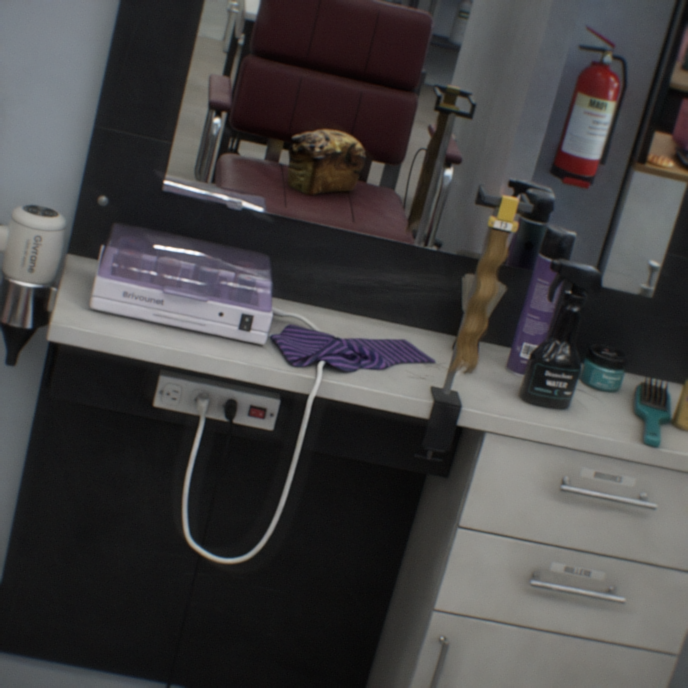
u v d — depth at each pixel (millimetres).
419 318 3197
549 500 2968
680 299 3211
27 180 3106
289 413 3058
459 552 2991
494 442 2928
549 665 3072
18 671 3423
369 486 3300
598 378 3118
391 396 2884
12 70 3041
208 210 3112
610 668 3081
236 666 3411
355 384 2880
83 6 3012
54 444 3241
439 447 2913
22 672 3424
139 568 3332
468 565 3000
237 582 3352
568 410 3002
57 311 2861
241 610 3372
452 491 3062
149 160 3077
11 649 3375
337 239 3141
